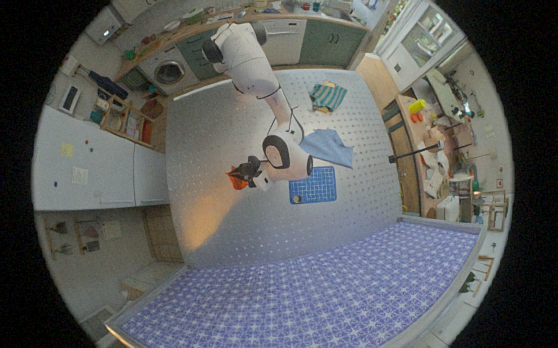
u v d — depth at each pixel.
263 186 0.505
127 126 1.211
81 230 0.471
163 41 0.836
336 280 0.507
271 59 1.536
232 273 0.743
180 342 0.200
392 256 0.502
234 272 0.754
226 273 0.746
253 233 0.857
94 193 0.489
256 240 0.854
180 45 0.950
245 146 0.897
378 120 0.918
